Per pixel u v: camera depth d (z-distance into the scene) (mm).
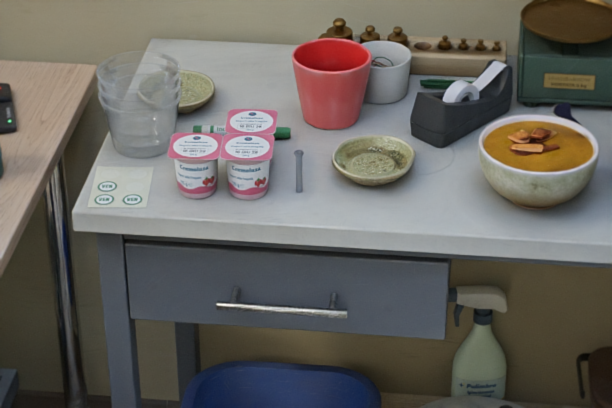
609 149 2107
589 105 2211
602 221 1956
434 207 1987
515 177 1916
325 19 2376
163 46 2378
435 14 2350
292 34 2396
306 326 2072
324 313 2004
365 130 2155
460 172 2059
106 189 2026
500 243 1932
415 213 1975
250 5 2378
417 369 2705
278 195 2014
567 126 2013
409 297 2028
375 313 2048
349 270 2017
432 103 2092
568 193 1932
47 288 2708
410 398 2673
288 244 2013
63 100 2319
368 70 2127
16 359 2801
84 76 2384
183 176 1991
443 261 1998
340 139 2135
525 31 2226
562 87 2178
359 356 2705
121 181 2045
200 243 2037
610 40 2200
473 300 2470
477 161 2083
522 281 2583
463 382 2541
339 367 2528
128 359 2138
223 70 2310
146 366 2773
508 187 1933
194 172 1981
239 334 2711
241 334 2710
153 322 2720
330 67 2194
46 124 2258
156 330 2728
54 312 2734
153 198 2010
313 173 2060
